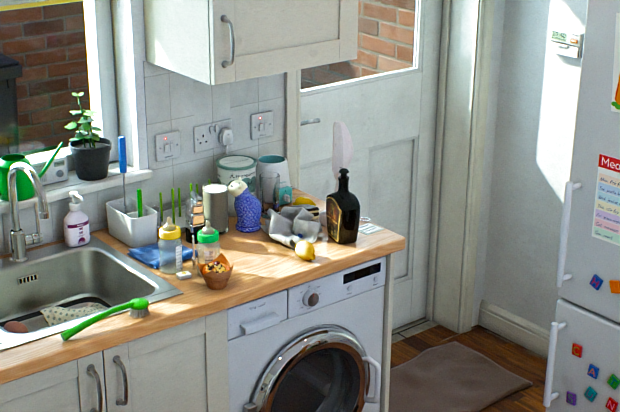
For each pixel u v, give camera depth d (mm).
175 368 2968
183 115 3431
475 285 4644
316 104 4010
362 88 4132
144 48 3275
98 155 3258
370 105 4185
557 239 4301
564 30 4009
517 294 4538
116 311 2780
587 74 3163
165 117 3391
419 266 4649
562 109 4134
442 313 4701
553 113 4171
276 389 3187
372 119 4214
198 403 3059
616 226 3206
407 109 4320
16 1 3034
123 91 3354
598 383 3400
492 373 4317
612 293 3276
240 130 3592
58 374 2722
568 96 4098
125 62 3303
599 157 3196
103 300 3238
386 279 3415
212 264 2978
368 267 3344
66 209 3265
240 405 3180
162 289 2969
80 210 3220
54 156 3218
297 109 3709
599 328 3346
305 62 3215
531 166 4318
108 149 3277
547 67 4143
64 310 3085
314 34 3215
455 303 4623
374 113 4211
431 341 4589
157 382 2942
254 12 3055
